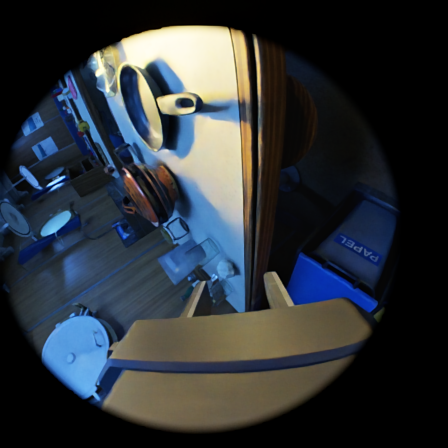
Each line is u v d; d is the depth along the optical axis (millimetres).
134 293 1037
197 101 207
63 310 1036
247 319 65
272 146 248
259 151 246
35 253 1367
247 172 281
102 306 1012
